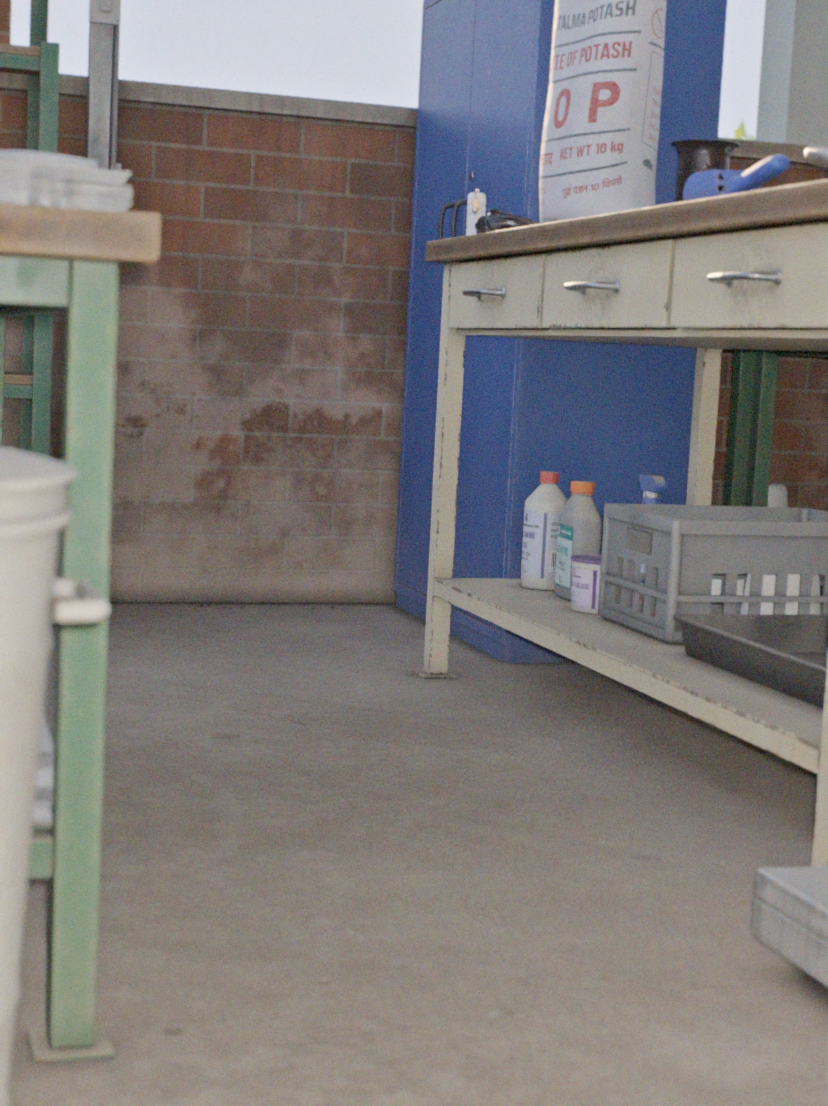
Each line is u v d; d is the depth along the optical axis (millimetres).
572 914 2006
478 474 3807
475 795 2532
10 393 3767
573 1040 1632
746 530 2750
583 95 2977
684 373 3693
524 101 3571
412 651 3743
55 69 3707
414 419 4251
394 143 4288
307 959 1813
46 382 3782
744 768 2792
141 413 4182
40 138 3715
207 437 4238
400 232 4321
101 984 1713
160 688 3202
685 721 3143
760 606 2781
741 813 2506
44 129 3715
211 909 1959
